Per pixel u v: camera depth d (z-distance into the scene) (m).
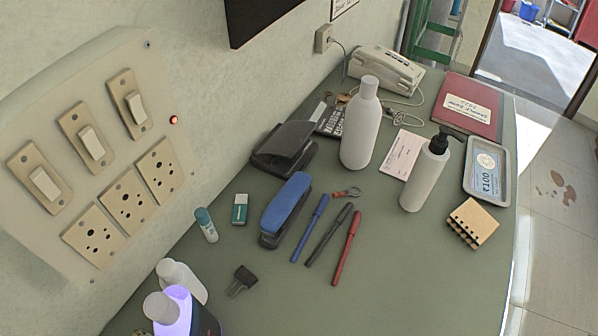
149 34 0.232
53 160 0.193
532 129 1.832
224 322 0.398
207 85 0.418
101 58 0.201
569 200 1.398
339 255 0.471
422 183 0.461
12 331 0.229
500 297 0.402
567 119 1.936
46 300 0.273
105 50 0.214
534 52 2.785
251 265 0.461
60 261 0.223
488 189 0.546
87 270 0.257
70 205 0.220
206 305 0.415
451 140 0.651
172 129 0.307
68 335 0.315
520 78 2.326
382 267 0.454
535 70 2.470
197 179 0.485
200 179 0.493
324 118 0.679
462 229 0.482
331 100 0.748
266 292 0.431
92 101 0.209
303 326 0.395
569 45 3.156
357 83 0.803
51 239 0.209
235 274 0.442
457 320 0.386
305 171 0.591
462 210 0.495
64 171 0.206
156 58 0.250
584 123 1.859
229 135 0.521
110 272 0.367
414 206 0.509
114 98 0.221
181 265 0.366
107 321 0.386
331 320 0.400
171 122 0.298
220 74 0.434
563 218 1.319
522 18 3.618
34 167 0.174
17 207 0.173
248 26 0.382
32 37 0.184
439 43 1.494
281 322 0.400
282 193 0.487
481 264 0.446
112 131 0.238
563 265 1.134
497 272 0.433
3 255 0.213
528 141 1.745
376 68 0.787
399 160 0.603
